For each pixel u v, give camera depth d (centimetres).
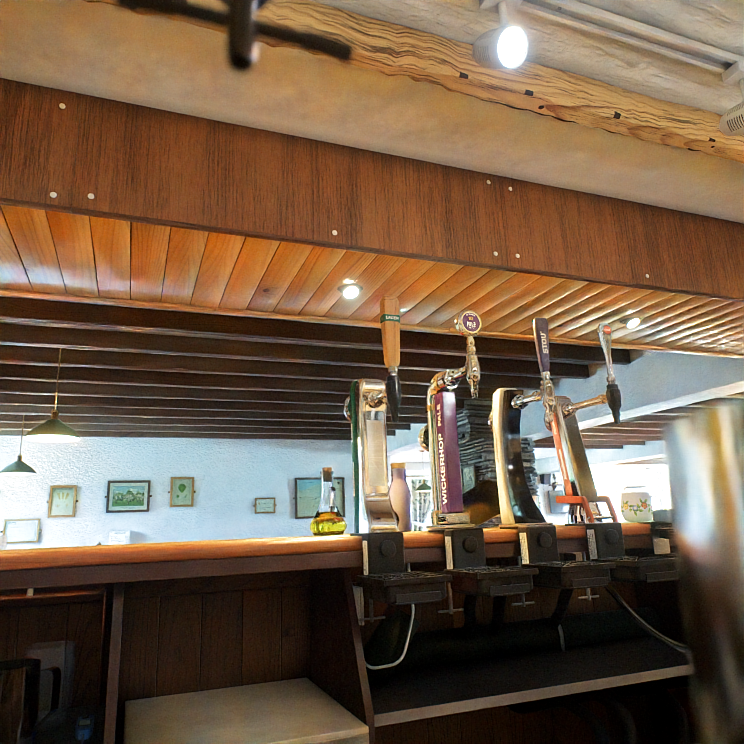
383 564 137.2
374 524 139.7
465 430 587.6
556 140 177.1
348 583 145.1
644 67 150.4
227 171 160.1
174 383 450.8
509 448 167.0
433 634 173.6
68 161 145.6
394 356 140.7
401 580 121.4
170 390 492.9
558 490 1164.2
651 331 257.7
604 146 181.0
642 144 180.9
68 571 119.5
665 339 270.3
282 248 167.8
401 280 193.2
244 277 186.0
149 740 119.5
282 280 189.4
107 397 516.2
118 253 166.8
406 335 378.3
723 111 167.6
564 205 201.4
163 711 138.6
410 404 567.6
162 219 150.4
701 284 216.2
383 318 142.3
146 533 686.7
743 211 224.2
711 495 20.8
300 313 219.2
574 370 476.0
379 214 174.0
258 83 149.7
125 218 147.2
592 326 247.6
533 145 179.0
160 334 367.6
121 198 148.0
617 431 760.7
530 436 560.2
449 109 162.0
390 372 140.1
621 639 196.5
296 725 125.0
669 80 155.3
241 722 128.4
